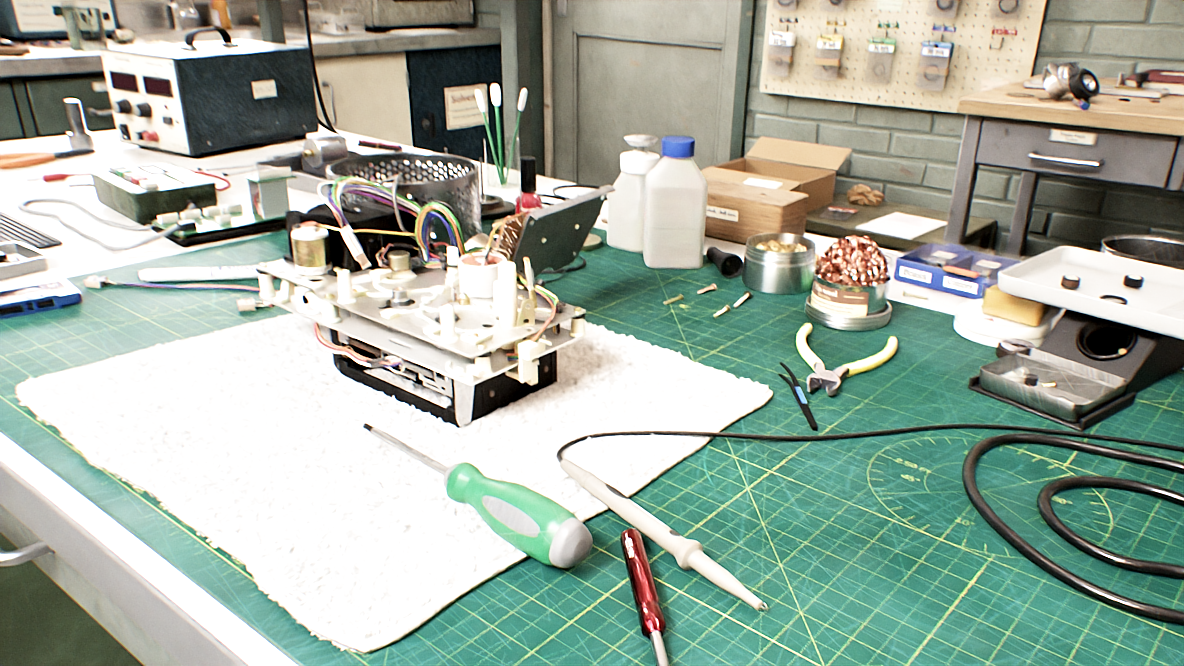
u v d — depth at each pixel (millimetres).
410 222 699
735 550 478
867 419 616
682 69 3137
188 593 446
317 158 1223
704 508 513
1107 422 620
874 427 606
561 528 441
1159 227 2296
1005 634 426
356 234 665
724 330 757
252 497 506
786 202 961
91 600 641
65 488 529
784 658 407
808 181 2507
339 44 2898
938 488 539
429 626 421
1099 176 1844
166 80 1267
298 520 489
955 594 451
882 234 2364
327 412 599
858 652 412
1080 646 420
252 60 1351
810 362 688
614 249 959
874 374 682
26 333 724
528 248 717
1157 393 663
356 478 527
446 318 561
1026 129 1902
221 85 1317
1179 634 430
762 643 415
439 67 3248
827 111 2742
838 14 2612
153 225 975
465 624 423
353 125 3039
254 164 1295
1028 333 725
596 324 764
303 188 1160
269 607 432
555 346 610
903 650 414
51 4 2594
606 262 918
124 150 1354
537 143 3571
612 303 810
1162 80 1991
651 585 434
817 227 2472
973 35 2405
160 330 734
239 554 462
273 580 443
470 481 493
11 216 1013
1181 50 2164
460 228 674
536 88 3491
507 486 472
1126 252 827
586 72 3406
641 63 3237
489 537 473
